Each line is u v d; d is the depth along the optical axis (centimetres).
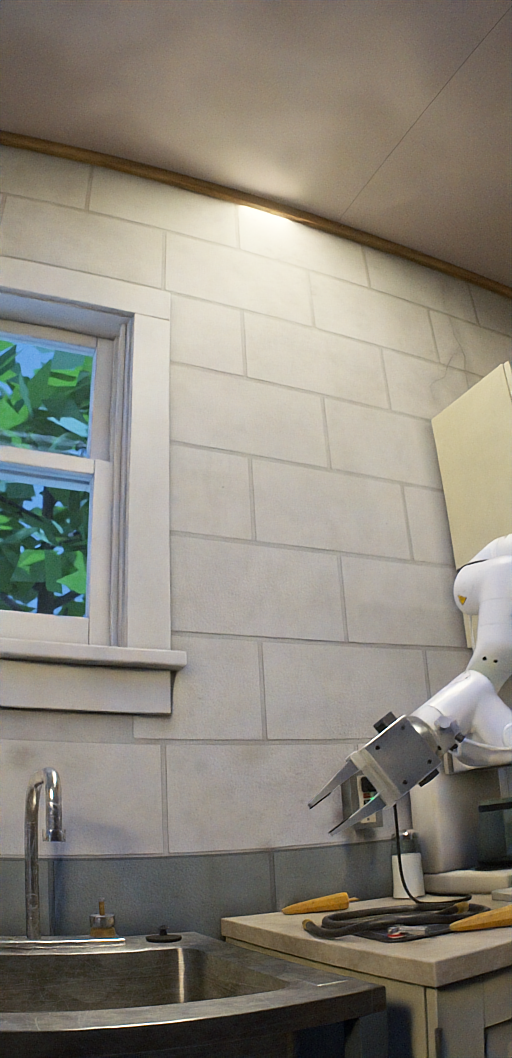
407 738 98.9
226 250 181.8
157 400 153.2
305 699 143.4
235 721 135.4
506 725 101.3
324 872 130.8
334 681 147.7
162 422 151.6
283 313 181.5
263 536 153.6
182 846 122.0
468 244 213.1
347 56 151.4
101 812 118.5
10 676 119.5
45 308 154.6
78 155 171.4
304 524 159.3
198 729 131.7
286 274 187.7
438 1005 68.3
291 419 169.1
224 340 169.6
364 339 190.7
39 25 137.2
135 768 124.0
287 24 142.8
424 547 171.9
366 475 172.7
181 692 133.1
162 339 159.9
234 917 118.6
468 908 99.7
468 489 170.1
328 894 129.4
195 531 147.2
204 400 160.5
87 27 139.6
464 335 211.3
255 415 165.0
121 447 149.7
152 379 154.7
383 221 204.1
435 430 184.5
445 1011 68.3
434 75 156.0
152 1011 61.8
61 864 112.2
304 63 153.3
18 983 88.1
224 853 124.7
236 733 134.5
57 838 86.6
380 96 162.6
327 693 146.0
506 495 157.9
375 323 195.3
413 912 106.1
